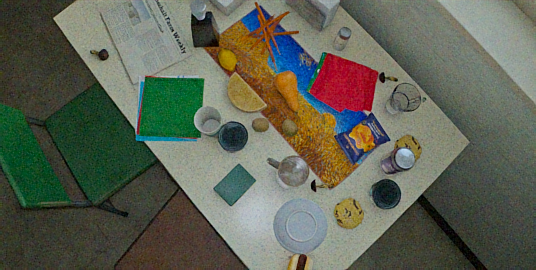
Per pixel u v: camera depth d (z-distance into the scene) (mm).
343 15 1127
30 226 1641
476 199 1284
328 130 1041
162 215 1222
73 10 1095
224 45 1085
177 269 1185
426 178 1024
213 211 979
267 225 977
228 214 979
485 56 791
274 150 1023
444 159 1038
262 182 1002
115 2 1106
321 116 1049
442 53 939
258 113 1044
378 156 1032
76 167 1243
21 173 916
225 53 1027
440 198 1531
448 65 951
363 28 1163
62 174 1704
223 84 1059
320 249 969
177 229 1214
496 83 844
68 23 1084
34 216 1652
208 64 1071
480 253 1546
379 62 1096
